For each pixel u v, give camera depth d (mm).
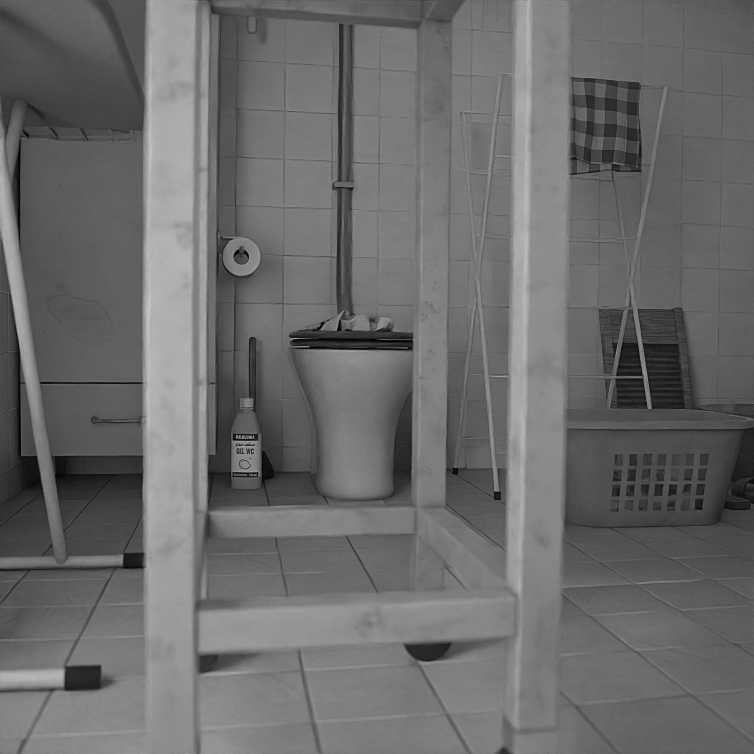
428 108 1068
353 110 2690
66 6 1017
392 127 2714
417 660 1114
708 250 2921
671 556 1666
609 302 2866
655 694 1003
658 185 2879
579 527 1927
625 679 1049
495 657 1123
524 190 696
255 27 2490
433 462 1088
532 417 699
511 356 728
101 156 2246
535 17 685
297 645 674
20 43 1146
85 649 1129
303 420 2704
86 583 1436
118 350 2275
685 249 2906
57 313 2243
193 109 640
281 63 2646
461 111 2617
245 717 933
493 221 2784
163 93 636
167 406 646
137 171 2263
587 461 1895
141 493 2287
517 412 712
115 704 958
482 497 2292
